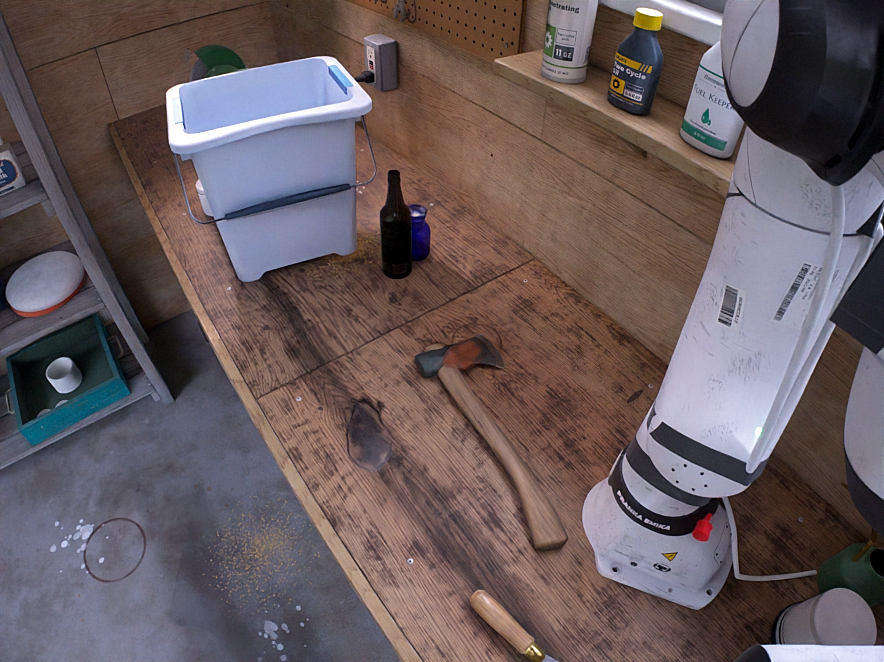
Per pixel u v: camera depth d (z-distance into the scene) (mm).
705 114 548
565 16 631
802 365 360
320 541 1564
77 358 1850
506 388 866
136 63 1496
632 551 631
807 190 286
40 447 1609
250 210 886
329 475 752
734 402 371
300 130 831
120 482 1657
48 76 1345
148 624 1350
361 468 761
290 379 868
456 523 706
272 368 882
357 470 759
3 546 1453
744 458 368
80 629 1312
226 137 759
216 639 1342
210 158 797
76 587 1397
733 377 372
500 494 738
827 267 273
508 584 651
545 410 837
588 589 645
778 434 385
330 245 1047
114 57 1441
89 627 1320
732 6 201
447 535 695
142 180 1293
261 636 1359
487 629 611
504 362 903
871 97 160
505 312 984
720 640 591
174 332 2131
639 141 613
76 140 1519
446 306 991
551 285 1037
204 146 748
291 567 1503
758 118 209
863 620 508
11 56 1193
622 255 896
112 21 1370
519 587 648
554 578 656
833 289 323
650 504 569
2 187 1168
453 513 717
